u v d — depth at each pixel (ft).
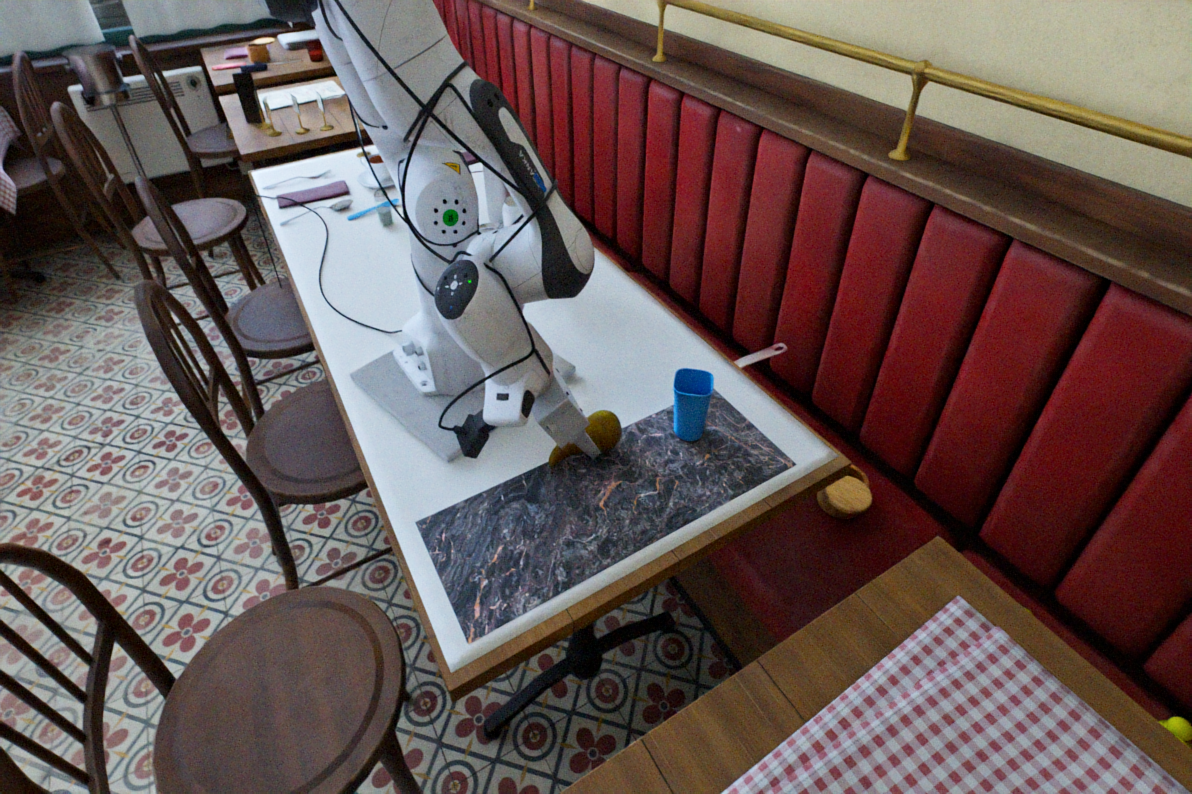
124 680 5.248
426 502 3.239
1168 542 3.215
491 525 3.118
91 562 6.118
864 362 4.588
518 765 4.695
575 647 4.822
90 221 11.166
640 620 5.299
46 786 4.672
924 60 3.688
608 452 3.461
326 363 4.114
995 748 2.303
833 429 5.443
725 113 5.099
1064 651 2.581
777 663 2.575
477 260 2.581
